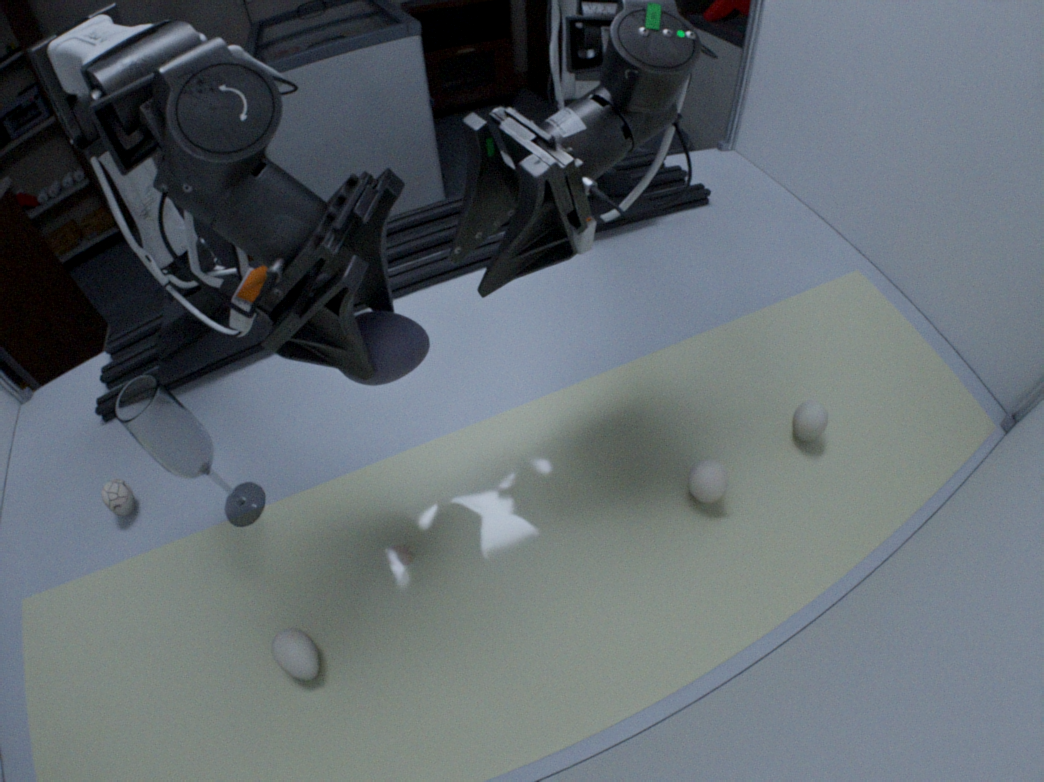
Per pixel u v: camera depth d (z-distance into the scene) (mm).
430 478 540
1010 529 187
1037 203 398
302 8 1902
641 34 246
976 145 453
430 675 421
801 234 775
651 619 445
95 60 181
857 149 661
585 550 489
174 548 489
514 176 364
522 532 503
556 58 539
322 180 1697
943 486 495
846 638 267
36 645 396
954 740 76
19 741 318
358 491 533
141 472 549
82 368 665
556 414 581
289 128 1477
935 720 93
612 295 690
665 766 230
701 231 773
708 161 911
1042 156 363
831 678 208
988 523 237
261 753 366
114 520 508
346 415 592
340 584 473
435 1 2055
